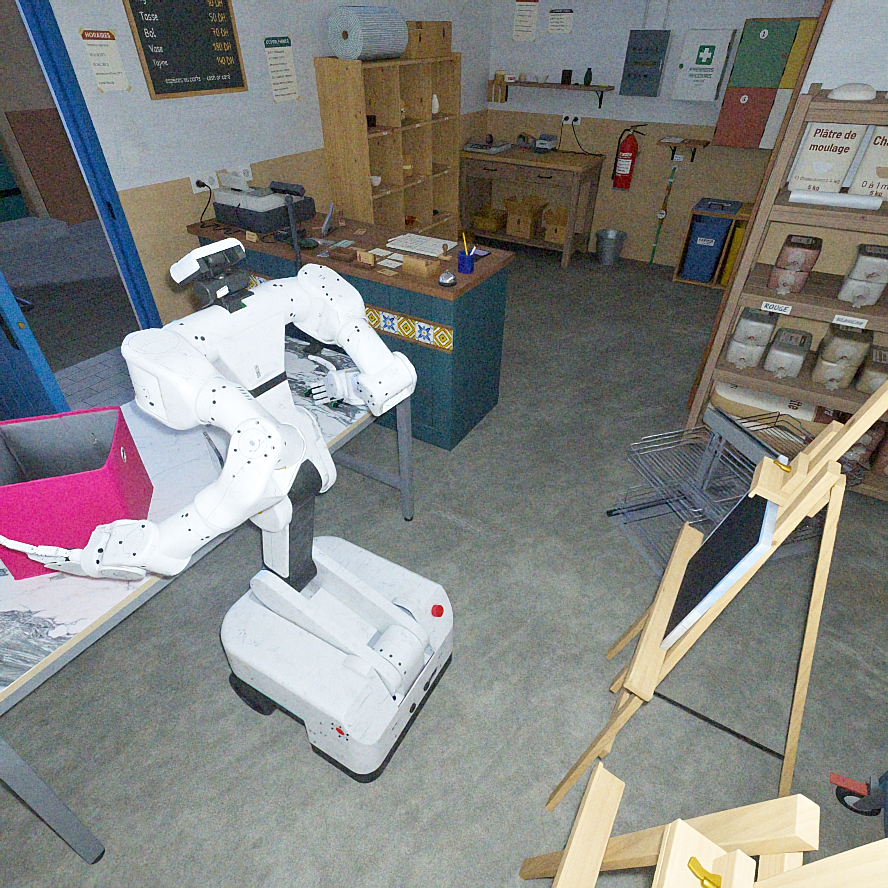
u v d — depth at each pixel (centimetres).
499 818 163.7
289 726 183.6
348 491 273.6
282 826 161.8
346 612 180.0
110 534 105.8
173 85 283.9
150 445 178.5
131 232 289.3
